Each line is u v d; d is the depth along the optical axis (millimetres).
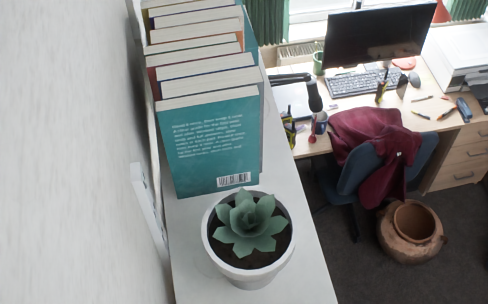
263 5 2273
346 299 2534
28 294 172
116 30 574
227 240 557
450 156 2543
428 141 1964
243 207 573
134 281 413
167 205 710
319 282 636
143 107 778
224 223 572
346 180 2126
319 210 2753
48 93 245
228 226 573
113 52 519
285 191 723
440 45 2372
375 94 2414
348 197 2380
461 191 2924
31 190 197
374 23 2065
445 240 2450
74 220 257
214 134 612
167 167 751
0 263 153
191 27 647
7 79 187
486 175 2909
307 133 2268
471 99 2393
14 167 181
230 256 567
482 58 2317
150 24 671
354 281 2594
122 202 425
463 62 2298
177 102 565
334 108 2355
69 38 312
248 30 852
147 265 513
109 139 412
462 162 2631
